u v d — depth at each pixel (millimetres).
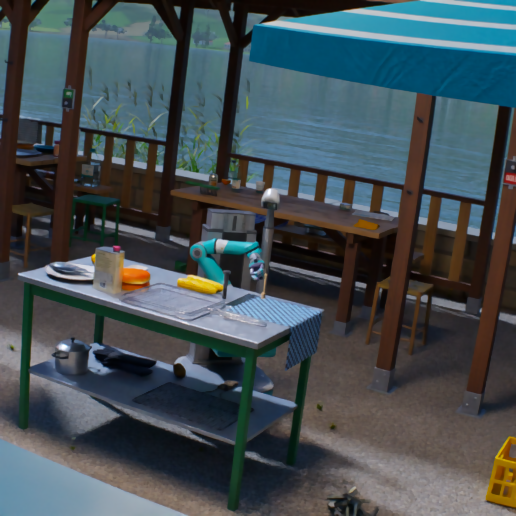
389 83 1783
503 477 4132
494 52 1554
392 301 5087
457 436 4629
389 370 5149
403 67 1747
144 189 8423
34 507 483
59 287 3812
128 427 4272
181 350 5471
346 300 6125
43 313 5811
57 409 4356
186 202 8692
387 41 1794
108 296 3759
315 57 1983
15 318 5630
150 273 4214
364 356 5782
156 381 4095
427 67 1691
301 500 3758
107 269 3792
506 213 4726
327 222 6043
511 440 4108
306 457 4193
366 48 1838
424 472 4157
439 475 4138
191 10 7965
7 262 6447
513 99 1514
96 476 3730
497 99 1545
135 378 4096
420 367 5687
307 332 3825
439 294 7647
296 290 7211
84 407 4430
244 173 7929
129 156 8452
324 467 4106
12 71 6122
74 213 7628
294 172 7713
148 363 4190
